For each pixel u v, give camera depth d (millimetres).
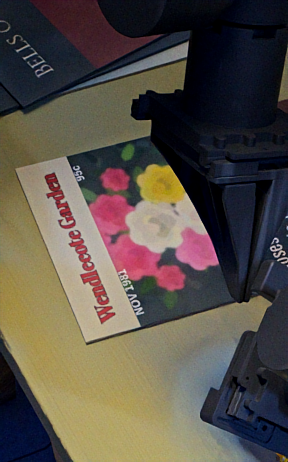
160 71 1148
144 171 1076
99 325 984
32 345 977
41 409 949
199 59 673
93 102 1124
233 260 718
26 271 1017
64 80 1122
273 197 694
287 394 691
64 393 953
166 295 1003
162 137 731
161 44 1156
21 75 1123
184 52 1157
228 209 683
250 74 668
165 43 1157
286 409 698
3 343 982
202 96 680
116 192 1062
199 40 669
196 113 687
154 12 599
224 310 1002
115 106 1123
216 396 696
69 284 1006
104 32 1157
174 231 1040
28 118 1111
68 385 958
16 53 1138
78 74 1126
